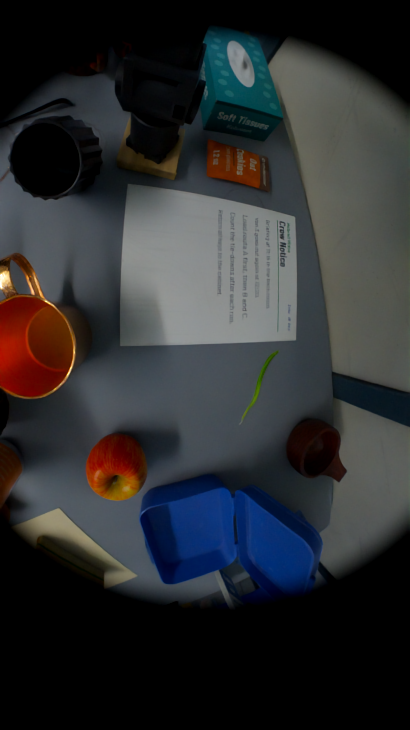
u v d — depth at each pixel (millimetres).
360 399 387
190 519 291
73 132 140
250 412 326
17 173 143
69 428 237
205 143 291
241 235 313
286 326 344
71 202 233
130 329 263
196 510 294
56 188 195
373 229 313
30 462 217
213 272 299
